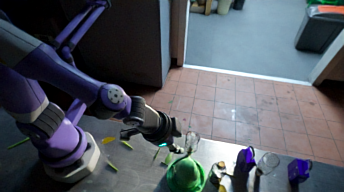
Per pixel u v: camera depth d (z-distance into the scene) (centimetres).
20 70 25.1
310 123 167.4
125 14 146.0
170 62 217.6
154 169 55.5
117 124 66.3
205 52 241.9
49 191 51.5
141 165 56.3
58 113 42.2
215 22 297.1
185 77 209.8
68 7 152.9
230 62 227.5
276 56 235.4
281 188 51.5
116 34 161.7
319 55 236.3
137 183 52.8
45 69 25.8
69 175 49.8
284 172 54.4
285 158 57.3
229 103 183.9
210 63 226.4
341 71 175.7
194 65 224.0
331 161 143.8
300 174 48.5
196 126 166.4
